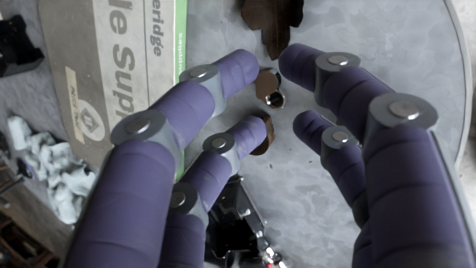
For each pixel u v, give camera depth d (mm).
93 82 409
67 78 432
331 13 259
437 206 54
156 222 72
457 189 58
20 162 785
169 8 295
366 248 94
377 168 71
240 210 358
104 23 343
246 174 409
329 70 107
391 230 56
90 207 69
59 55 414
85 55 388
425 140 69
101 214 65
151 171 80
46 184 785
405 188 60
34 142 623
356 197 116
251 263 481
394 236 54
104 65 380
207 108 115
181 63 343
